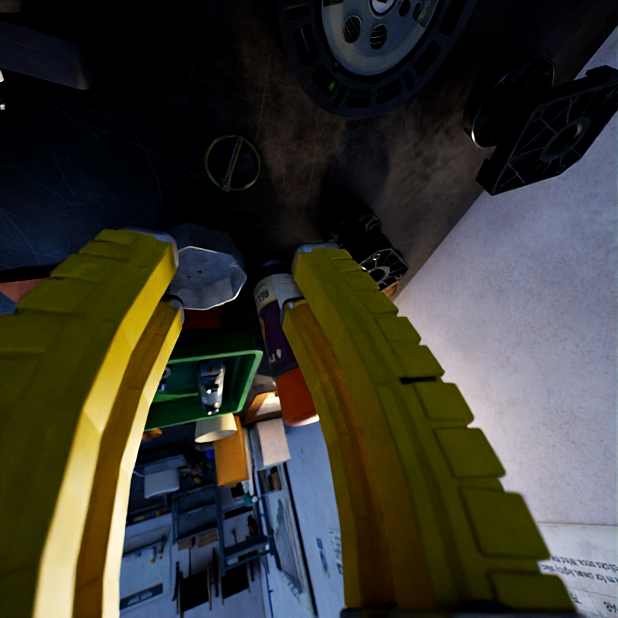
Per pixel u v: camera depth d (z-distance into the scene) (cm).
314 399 10.4
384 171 29.9
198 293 35.8
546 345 35.9
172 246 9.1
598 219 30.2
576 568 34.9
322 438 116.9
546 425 36.8
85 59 15.1
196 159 23.6
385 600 6.0
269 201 29.0
